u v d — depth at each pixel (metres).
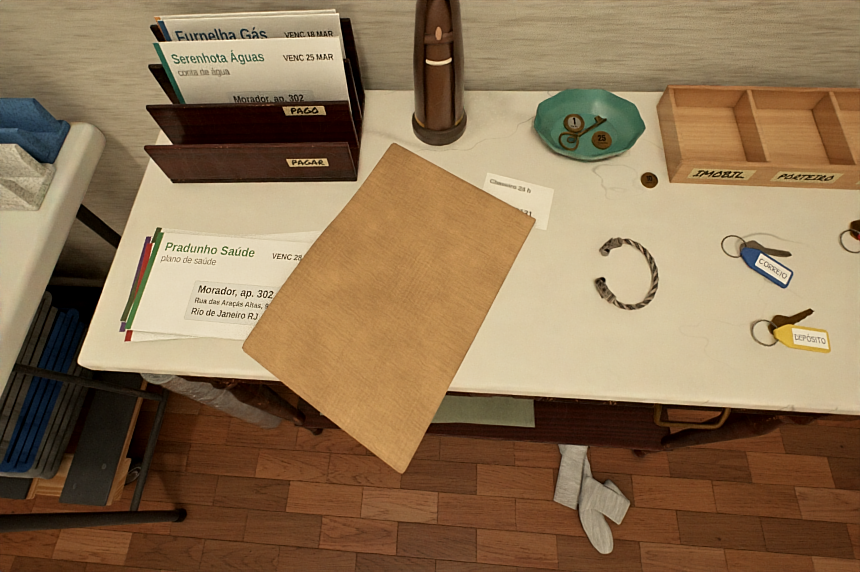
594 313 0.452
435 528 1.100
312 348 0.439
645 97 0.558
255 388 0.759
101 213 0.963
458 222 0.498
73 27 0.567
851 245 0.465
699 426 0.506
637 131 0.516
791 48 0.525
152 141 0.747
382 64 0.583
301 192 0.531
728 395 0.414
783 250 0.464
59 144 0.655
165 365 0.456
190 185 0.544
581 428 1.012
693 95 0.526
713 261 0.467
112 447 1.064
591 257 0.477
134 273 0.500
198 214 0.527
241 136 0.529
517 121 0.555
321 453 1.184
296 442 1.198
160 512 1.046
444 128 0.534
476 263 0.477
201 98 0.520
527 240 0.489
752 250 0.463
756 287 0.453
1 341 0.553
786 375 0.418
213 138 0.534
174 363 0.456
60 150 0.659
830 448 1.120
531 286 0.467
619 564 1.049
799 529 1.056
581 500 1.085
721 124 0.529
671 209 0.494
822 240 0.469
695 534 1.064
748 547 1.048
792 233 0.474
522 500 1.113
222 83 0.506
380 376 0.436
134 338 0.460
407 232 0.497
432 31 0.431
